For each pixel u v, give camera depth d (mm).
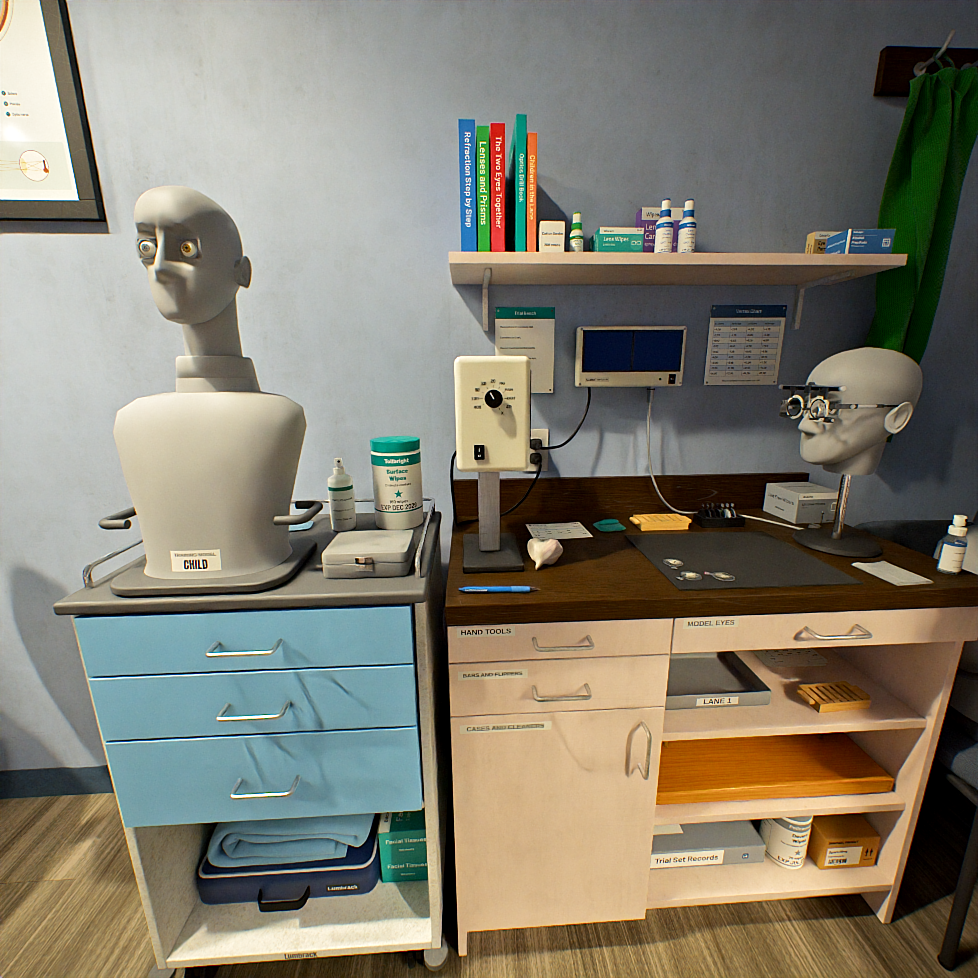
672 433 1181
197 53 938
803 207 1072
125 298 1036
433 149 1002
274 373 1092
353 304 1066
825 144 1044
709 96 1008
